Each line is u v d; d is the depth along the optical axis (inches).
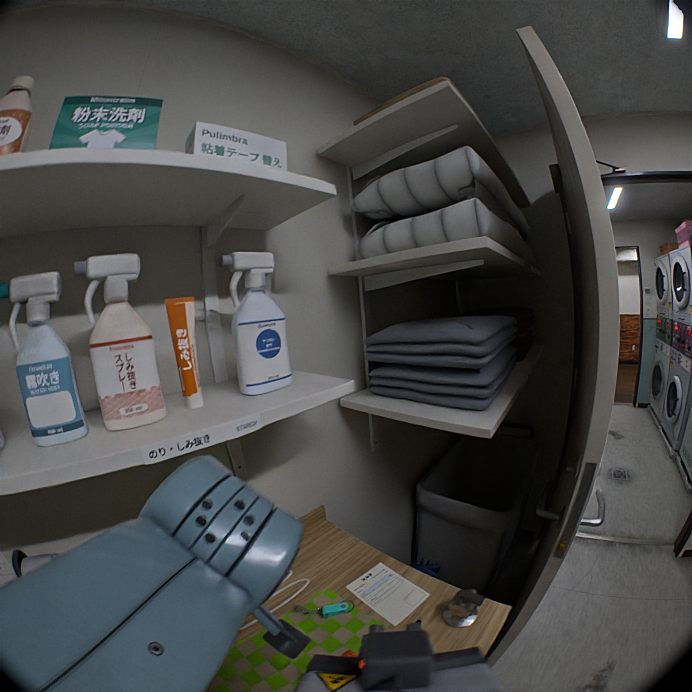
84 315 13.74
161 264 17.45
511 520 28.03
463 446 50.49
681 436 41.68
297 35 21.04
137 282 16.31
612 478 52.61
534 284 44.95
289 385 17.94
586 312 21.09
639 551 25.10
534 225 42.75
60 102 9.28
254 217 19.01
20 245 9.92
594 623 17.10
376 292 33.97
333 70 28.05
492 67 24.42
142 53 12.61
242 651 10.99
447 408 22.94
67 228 11.80
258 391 16.11
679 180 18.77
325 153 26.17
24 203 7.11
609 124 25.39
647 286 76.90
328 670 3.02
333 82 28.56
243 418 12.59
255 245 22.78
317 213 27.40
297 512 25.85
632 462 54.06
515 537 43.55
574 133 10.31
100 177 8.50
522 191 35.17
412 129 21.82
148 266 16.79
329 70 27.58
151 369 11.99
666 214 57.37
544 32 14.46
